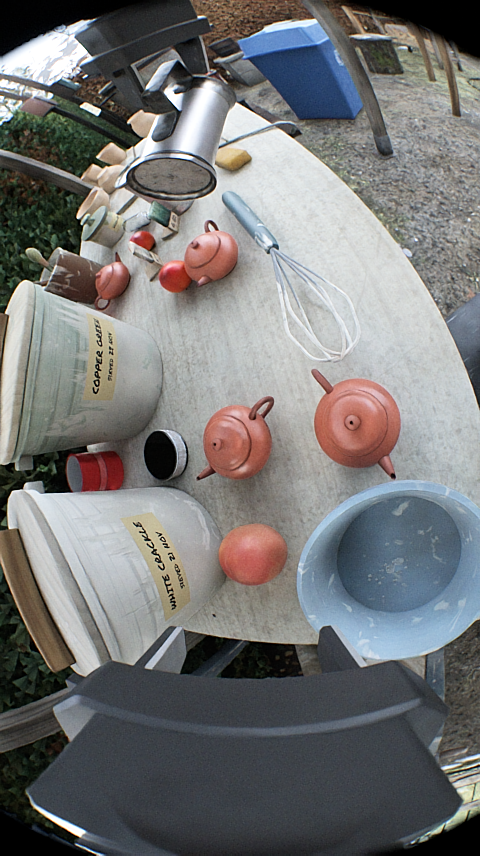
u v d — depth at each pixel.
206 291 0.391
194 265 0.335
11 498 0.243
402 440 0.263
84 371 0.300
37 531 0.186
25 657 0.355
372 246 0.260
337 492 0.302
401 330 0.256
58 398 0.276
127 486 0.499
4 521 0.471
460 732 0.466
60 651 0.193
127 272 0.475
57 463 0.744
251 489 0.359
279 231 0.323
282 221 0.319
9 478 0.532
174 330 0.425
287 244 0.319
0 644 0.315
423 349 0.245
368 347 0.278
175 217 0.412
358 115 0.724
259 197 0.335
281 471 0.337
